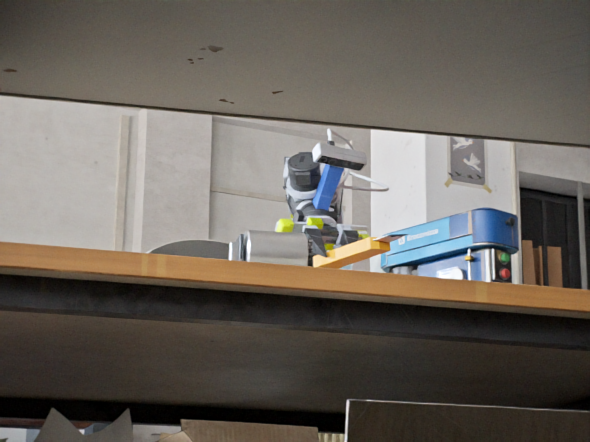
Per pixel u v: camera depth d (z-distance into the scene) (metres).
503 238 3.447
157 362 2.263
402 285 1.709
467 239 3.460
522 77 0.583
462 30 0.536
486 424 0.619
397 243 3.656
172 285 1.697
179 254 2.588
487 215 3.442
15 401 2.681
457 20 0.527
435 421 0.613
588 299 1.780
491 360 2.200
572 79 0.585
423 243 3.578
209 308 1.707
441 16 0.523
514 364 2.233
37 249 1.587
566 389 2.485
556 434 0.626
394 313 1.778
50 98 0.614
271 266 1.665
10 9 0.523
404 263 3.638
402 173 4.203
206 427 1.988
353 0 0.510
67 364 2.291
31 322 1.939
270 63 0.571
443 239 3.523
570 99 0.608
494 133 0.654
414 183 4.126
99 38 0.548
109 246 7.879
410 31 0.537
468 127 0.646
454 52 0.557
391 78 0.586
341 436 3.632
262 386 2.510
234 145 8.354
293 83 0.593
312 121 0.640
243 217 8.261
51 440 2.076
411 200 4.129
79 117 7.990
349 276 1.691
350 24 0.531
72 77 0.590
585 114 0.627
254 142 8.423
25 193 7.729
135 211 7.981
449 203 4.091
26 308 1.648
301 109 0.625
